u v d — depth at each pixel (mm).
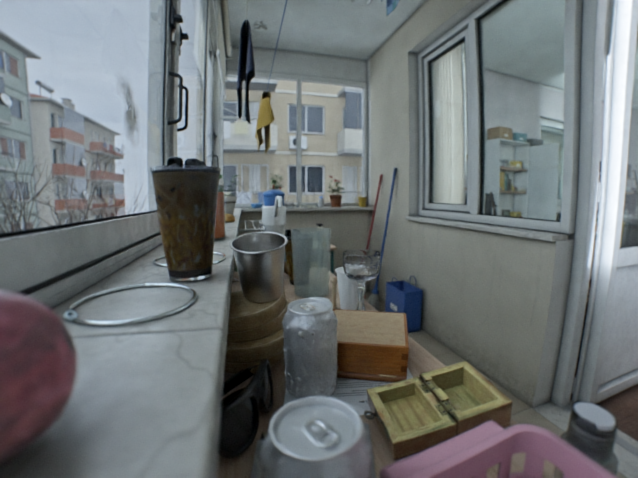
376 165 3108
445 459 182
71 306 252
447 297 2051
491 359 1633
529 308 1391
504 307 1552
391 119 2742
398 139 2639
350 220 3243
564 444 184
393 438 267
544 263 1310
